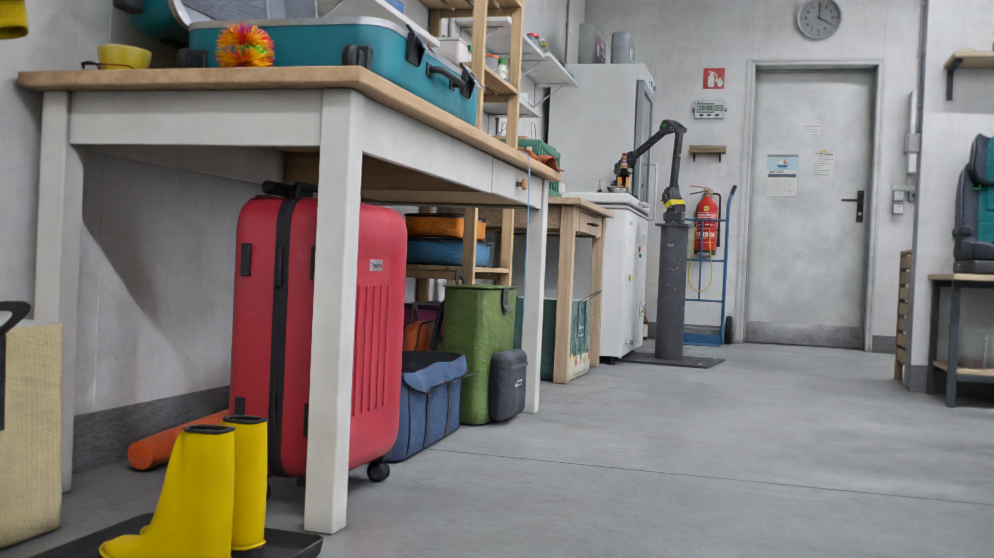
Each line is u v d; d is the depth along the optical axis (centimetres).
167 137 165.4
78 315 188.5
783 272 668.7
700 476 215.3
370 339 181.1
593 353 452.9
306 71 152.8
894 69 632.4
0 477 137.5
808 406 345.1
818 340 662.3
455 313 270.4
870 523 179.6
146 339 210.1
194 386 229.2
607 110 559.3
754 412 323.2
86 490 177.0
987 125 399.3
